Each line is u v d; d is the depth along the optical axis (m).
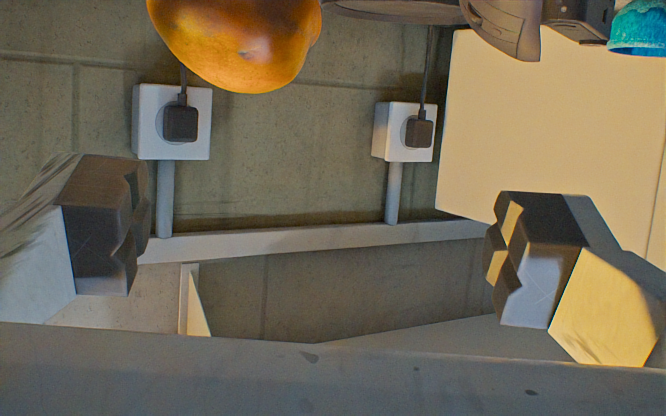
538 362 0.064
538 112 0.771
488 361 0.064
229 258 0.840
